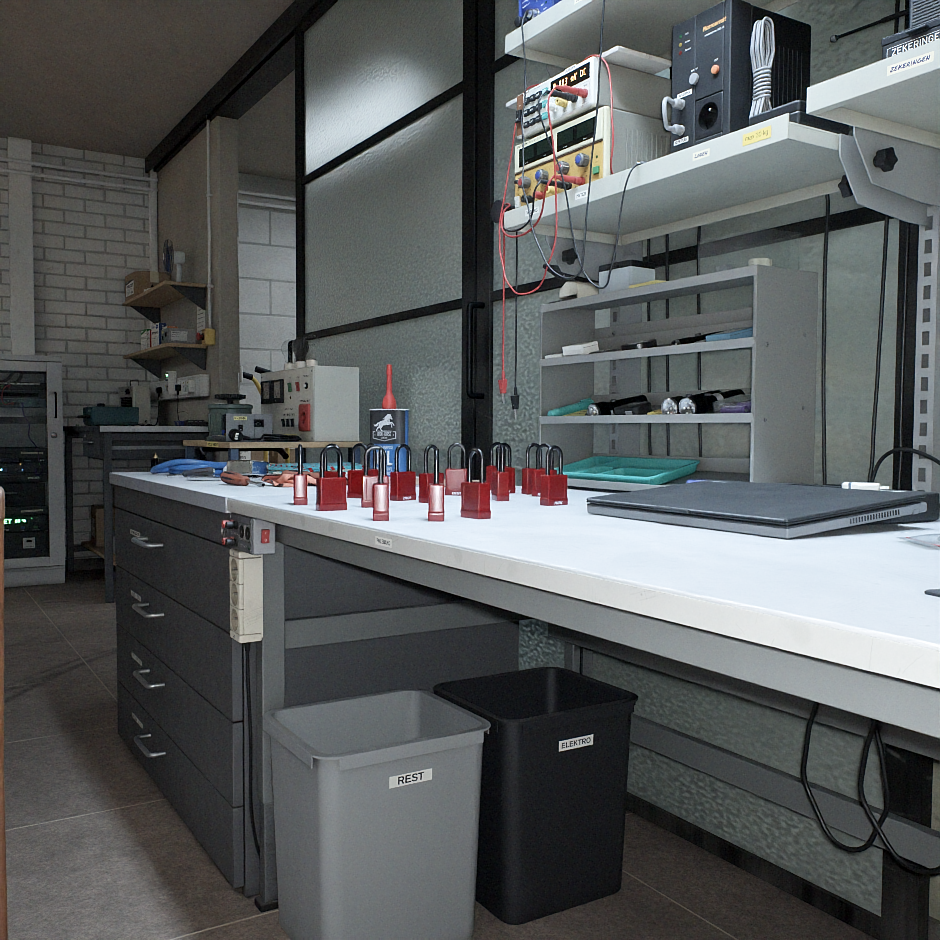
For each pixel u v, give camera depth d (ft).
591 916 5.319
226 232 15.289
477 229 8.236
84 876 5.770
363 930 4.693
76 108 15.621
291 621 5.381
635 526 3.751
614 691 5.715
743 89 4.423
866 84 3.623
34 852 6.094
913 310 4.752
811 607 2.047
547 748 5.215
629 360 6.383
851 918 5.144
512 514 4.259
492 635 6.307
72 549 17.987
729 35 4.372
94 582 16.744
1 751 3.642
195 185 16.264
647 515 3.938
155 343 17.369
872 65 3.599
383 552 3.981
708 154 4.323
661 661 5.119
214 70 13.939
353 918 4.658
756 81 4.333
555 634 5.936
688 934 5.133
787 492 3.997
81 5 11.811
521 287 7.690
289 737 4.797
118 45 13.041
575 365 6.463
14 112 15.831
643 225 5.926
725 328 5.484
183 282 15.576
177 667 6.432
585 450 6.541
